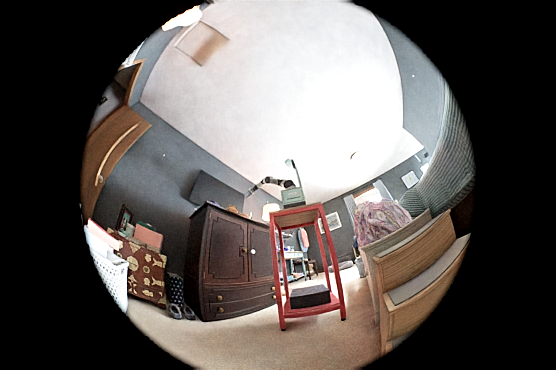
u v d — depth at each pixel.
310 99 1.496
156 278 0.373
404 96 1.004
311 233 3.999
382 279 0.216
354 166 2.818
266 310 0.737
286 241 3.031
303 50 0.853
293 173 2.839
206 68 0.881
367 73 0.970
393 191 2.734
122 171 0.552
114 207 0.380
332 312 0.492
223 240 0.899
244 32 0.551
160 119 1.188
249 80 1.192
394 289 0.153
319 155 2.452
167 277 0.584
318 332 0.289
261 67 1.055
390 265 0.223
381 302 0.182
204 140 1.836
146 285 0.259
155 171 1.035
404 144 2.129
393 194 2.703
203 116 1.480
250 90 1.318
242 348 0.168
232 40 0.626
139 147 0.821
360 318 0.276
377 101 1.359
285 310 0.494
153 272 0.381
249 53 0.854
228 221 1.040
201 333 0.198
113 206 0.368
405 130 1.745
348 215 3.481
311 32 0.579
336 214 3.747
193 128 1.593
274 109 1.609
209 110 1.430
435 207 0.211
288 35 0.653
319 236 1.055
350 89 1.289
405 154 2.458
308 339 0.241
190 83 0.977
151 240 0.542
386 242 0.369
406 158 2.612
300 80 1.247
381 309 0.164
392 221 0.408
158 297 0.280
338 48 0.738
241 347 0.175
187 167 1.548
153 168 1.013
